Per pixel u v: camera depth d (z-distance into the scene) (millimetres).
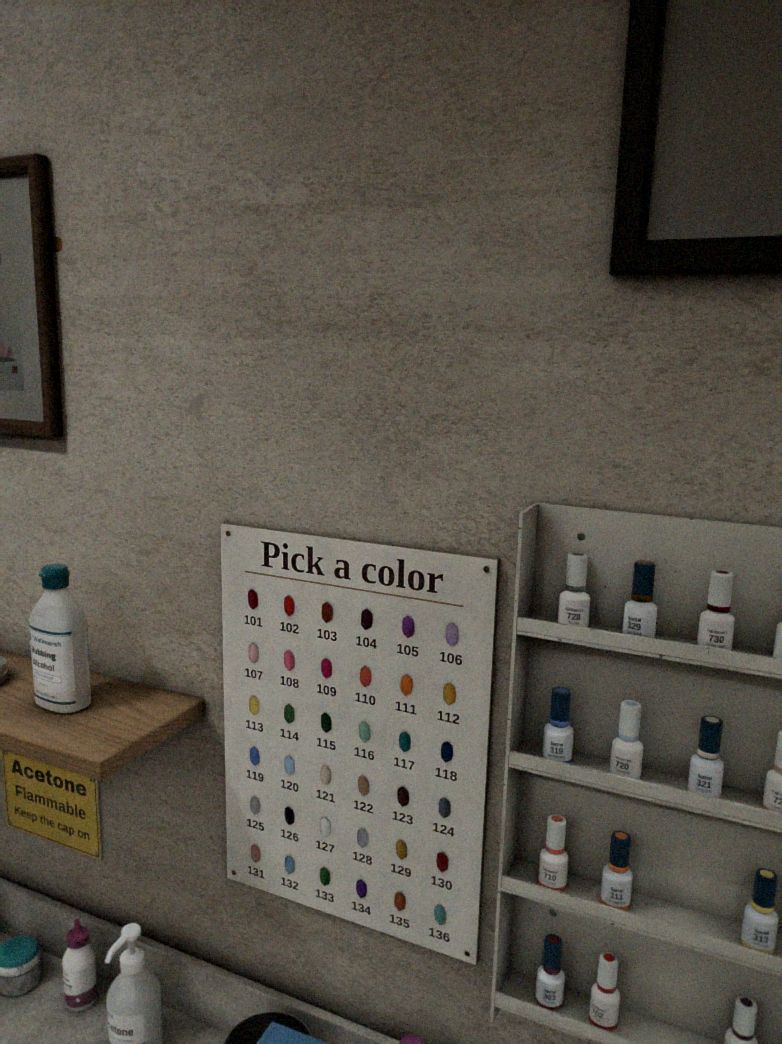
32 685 1092
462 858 932
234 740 1047
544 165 767
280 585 973
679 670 791
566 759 819
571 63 742
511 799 853
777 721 760
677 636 786
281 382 933
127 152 968
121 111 961
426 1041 1011
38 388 1088
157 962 1156
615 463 788
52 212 1033
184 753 1101
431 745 923
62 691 1001
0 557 1189
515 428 824
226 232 929
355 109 837
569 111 750
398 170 829
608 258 758
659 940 849
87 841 1212
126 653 1114
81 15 961
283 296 912
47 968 1229
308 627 967
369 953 1025
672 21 695
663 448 767
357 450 906
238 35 879
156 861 1162
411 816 951
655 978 859
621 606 804
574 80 743
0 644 1223
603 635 758
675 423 758
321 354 904
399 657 920
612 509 797
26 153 1034
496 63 770
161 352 998
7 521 1169
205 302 958
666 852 829
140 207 974
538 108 761
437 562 879
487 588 859
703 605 770
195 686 1071
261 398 948
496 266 804
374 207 847
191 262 956
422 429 868
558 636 777
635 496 785
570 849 874
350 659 949
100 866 1215
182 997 1146
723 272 705
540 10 745
